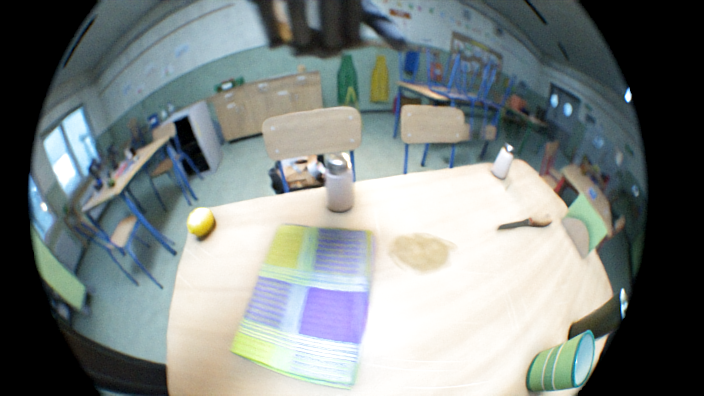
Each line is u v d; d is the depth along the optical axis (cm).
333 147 67.2
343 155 29.4
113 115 134.8
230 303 21.6
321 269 25.1
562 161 209.1
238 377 13.1
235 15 140.5
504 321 15.3
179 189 171.3
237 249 29.0
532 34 125.9
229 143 248.2
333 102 281.5
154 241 112.5
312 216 34.4
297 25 7.6
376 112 307.3
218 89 190.8
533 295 16.0
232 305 21.4
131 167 71.7
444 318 18.8
